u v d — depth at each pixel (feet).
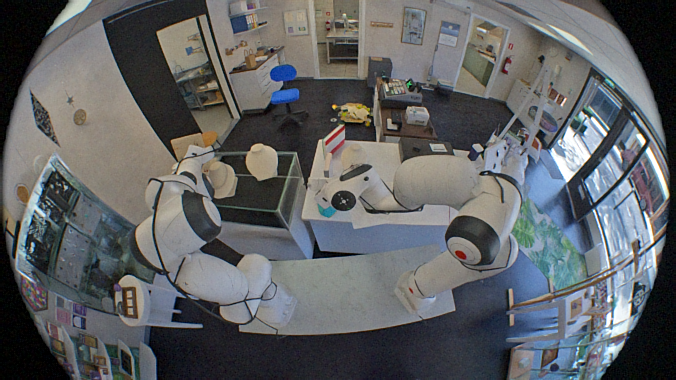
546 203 6.448
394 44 10.486
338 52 15.817
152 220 0.860
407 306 2.480
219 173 2.704
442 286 1.512
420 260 2.925
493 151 2.913
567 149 9.093
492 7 5.785
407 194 1.341
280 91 8.865
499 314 4.172
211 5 5.163
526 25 5.888
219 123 10.543
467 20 7.648
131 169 4.219
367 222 3.330
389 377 3.541
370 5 8.321
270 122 10.122
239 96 9.851
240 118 10.639
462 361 3.482
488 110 11.128
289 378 3.591
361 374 3.674
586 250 4.474
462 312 4.487
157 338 3.710
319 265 2.960
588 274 3.658
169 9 3.269
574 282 3.834
